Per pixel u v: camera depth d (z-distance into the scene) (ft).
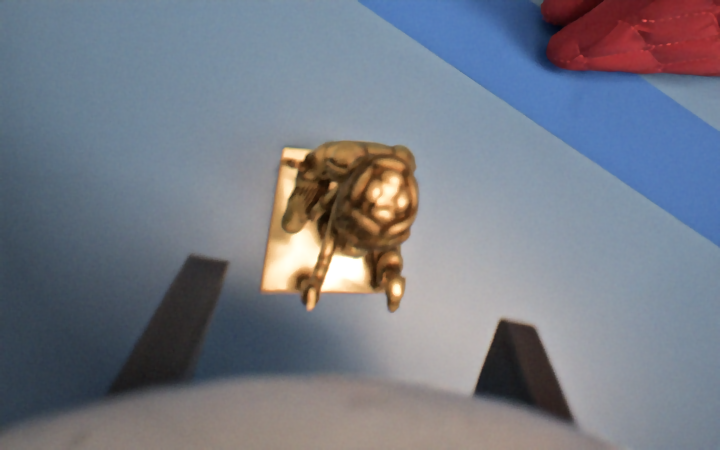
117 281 0.337
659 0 0.360
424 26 0.483
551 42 0.476
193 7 0.425
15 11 0.384
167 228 0.357
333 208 0.292
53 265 0.331
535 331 0.191
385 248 0.228
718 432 0.413
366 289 0.366
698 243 0.476
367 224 0.213
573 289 0.424
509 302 0.405
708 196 0.500
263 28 0.436
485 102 0.470
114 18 0.403
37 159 0.351
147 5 0.414
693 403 0.416
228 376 0.334
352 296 0.374
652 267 0.453
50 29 0.386
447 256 0.405
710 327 0.447
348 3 0.469
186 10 0.422
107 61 0.388
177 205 0.364
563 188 0.458
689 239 0.475
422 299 0.387
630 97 0.520
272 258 0.356
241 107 0.404
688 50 0.436
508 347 0.183
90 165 0.358
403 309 0.380
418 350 0.372
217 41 0.420
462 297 0.396
